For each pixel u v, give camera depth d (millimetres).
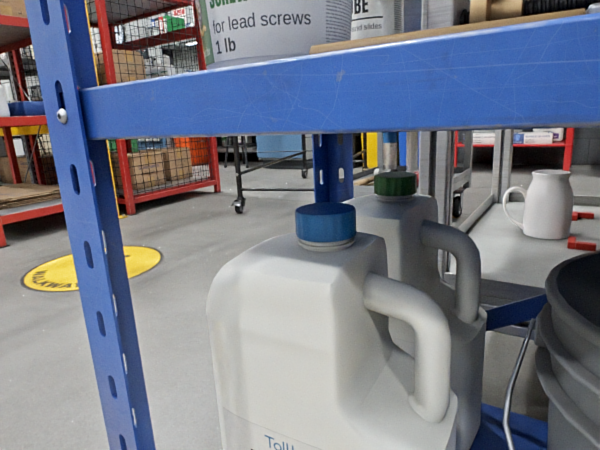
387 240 403
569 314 239
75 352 962
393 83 145
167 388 813
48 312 1179
